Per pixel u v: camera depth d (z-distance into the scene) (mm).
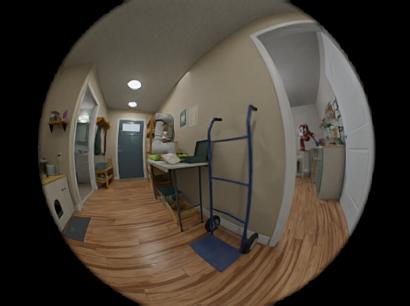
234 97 858
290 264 197
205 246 626
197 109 1316
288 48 700
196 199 1341
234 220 836
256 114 706
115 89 1567
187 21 548
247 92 749
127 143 2798
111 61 768
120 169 2581
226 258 470
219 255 511
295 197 1184
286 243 437
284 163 549
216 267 386
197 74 1343
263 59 561
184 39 866
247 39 626
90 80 675
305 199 999
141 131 3131
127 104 2449
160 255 463
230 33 758
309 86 1382
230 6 286
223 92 958
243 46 688
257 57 610
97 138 1509
